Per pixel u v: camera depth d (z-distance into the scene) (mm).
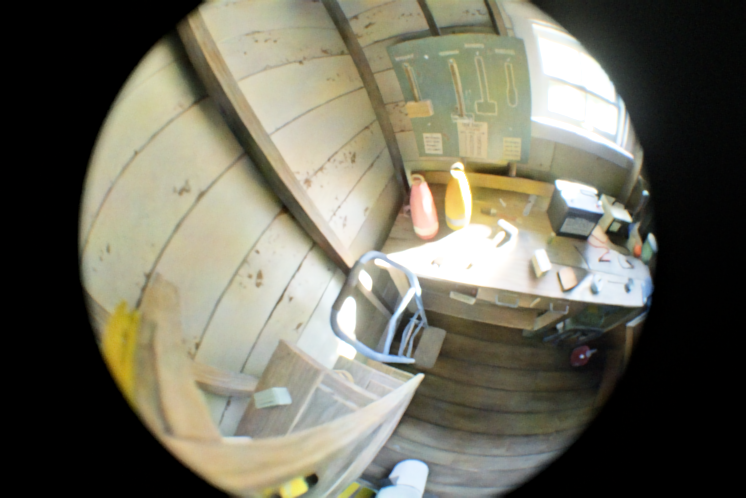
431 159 996
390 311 1156
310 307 652
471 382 880
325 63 466
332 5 281
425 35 390
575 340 574
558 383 461
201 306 298
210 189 301
